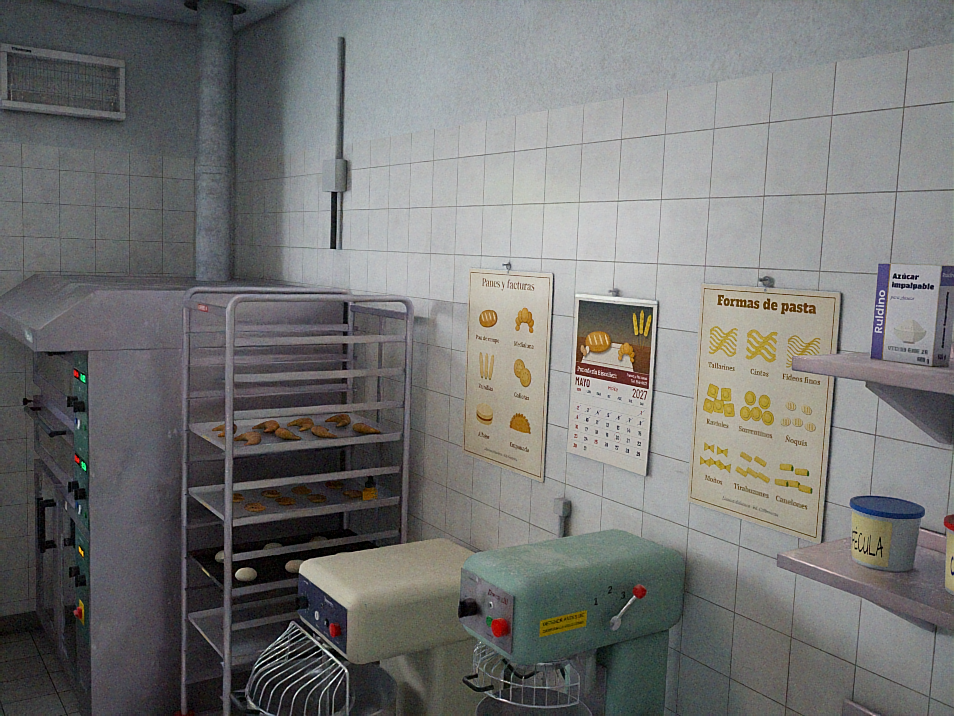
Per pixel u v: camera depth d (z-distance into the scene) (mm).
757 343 1976
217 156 4035
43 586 4209
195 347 3275
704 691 2137
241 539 3450
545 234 2574
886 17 1715
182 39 4404
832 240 1824
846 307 1802
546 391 2583
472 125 2857
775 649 1967
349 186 3569
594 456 2419
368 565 2625
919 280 1493
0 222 4070
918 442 1688
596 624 1933
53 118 4139
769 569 1974
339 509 3042
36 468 4124
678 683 2205
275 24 4128
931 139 1651
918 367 1463
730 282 2038
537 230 2603
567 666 2176
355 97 3504
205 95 4001
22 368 4184
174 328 3227
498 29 2729
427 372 3125
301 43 3901
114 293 3105
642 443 2271
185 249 4523
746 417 2006
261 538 3493
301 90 3915
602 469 2406
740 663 2047
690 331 2140
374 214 3406
